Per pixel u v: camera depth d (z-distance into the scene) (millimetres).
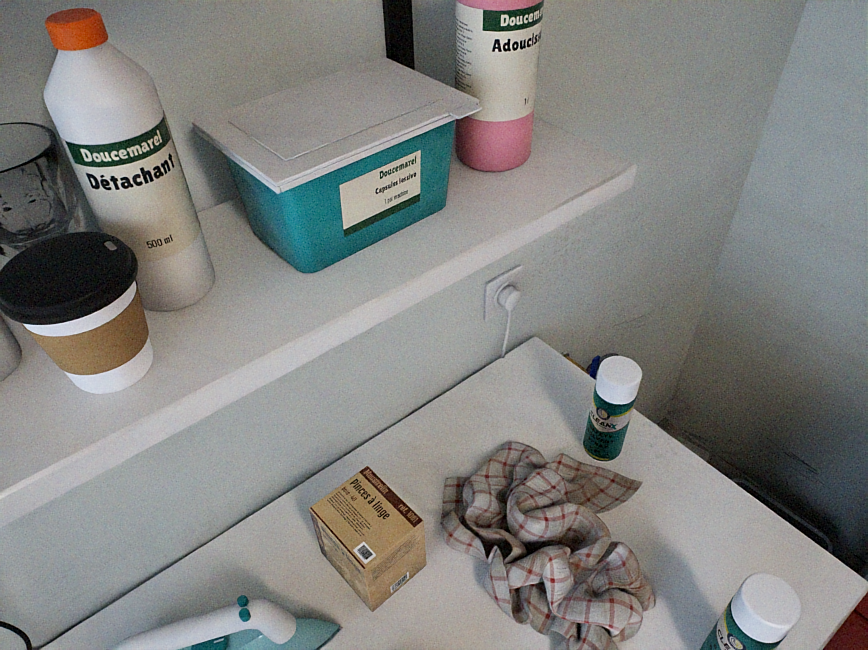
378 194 585
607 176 707
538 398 1161
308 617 843
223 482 945
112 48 442
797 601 703
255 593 914
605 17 940
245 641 793
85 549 844
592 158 735
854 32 1253
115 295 436
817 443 1742
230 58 629
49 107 440
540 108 955
